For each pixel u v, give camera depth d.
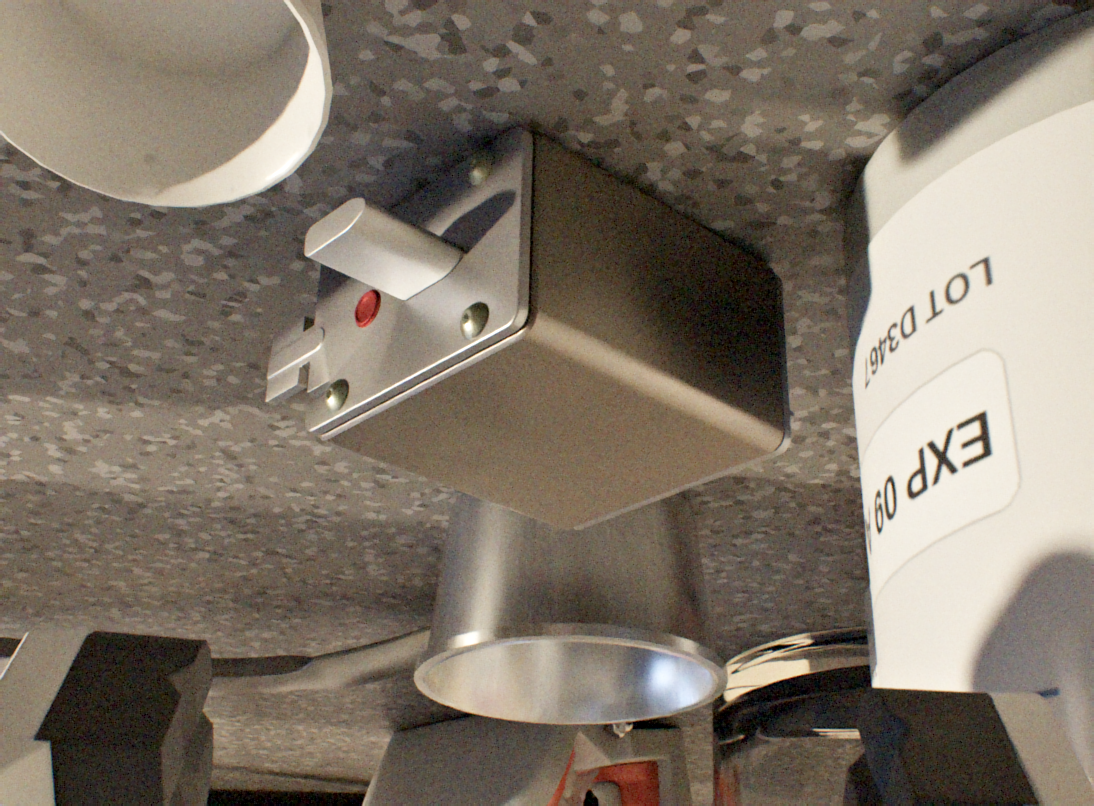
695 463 0.203
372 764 0.500
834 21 0.167
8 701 0.112
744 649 0.377
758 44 0.171
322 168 0.194
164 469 0.282
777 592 0.338
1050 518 0.144
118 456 0.277
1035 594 0.143
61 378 0.249
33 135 0.154
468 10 0.166
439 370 0.181
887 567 0.168
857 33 0.169
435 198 0.193
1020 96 0.164
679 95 0.179
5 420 0.264
